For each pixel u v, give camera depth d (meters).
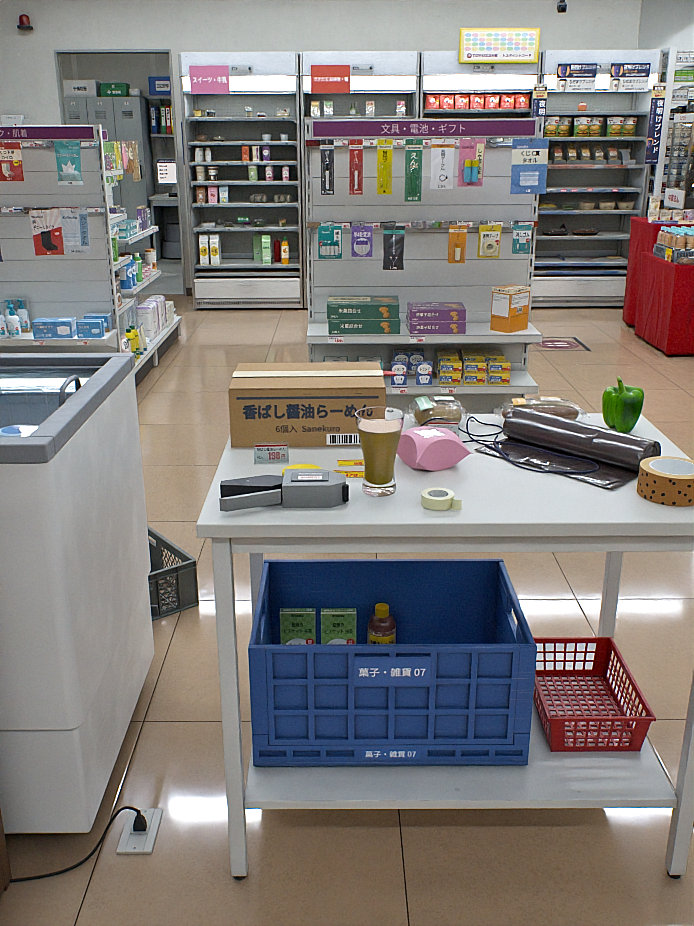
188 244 7.915
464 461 1.681
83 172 4.251
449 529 1.414
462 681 1.646
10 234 4.349
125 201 10.294
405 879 1.686
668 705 2.199
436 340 3.363
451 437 1.632
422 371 3.427
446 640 2.022
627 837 1.784
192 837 1.790
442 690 1.662
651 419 4.442
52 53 7.391
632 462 1.600
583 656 2.082
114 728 1.914
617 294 7.301
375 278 3.528
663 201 7.112
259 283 7.273
